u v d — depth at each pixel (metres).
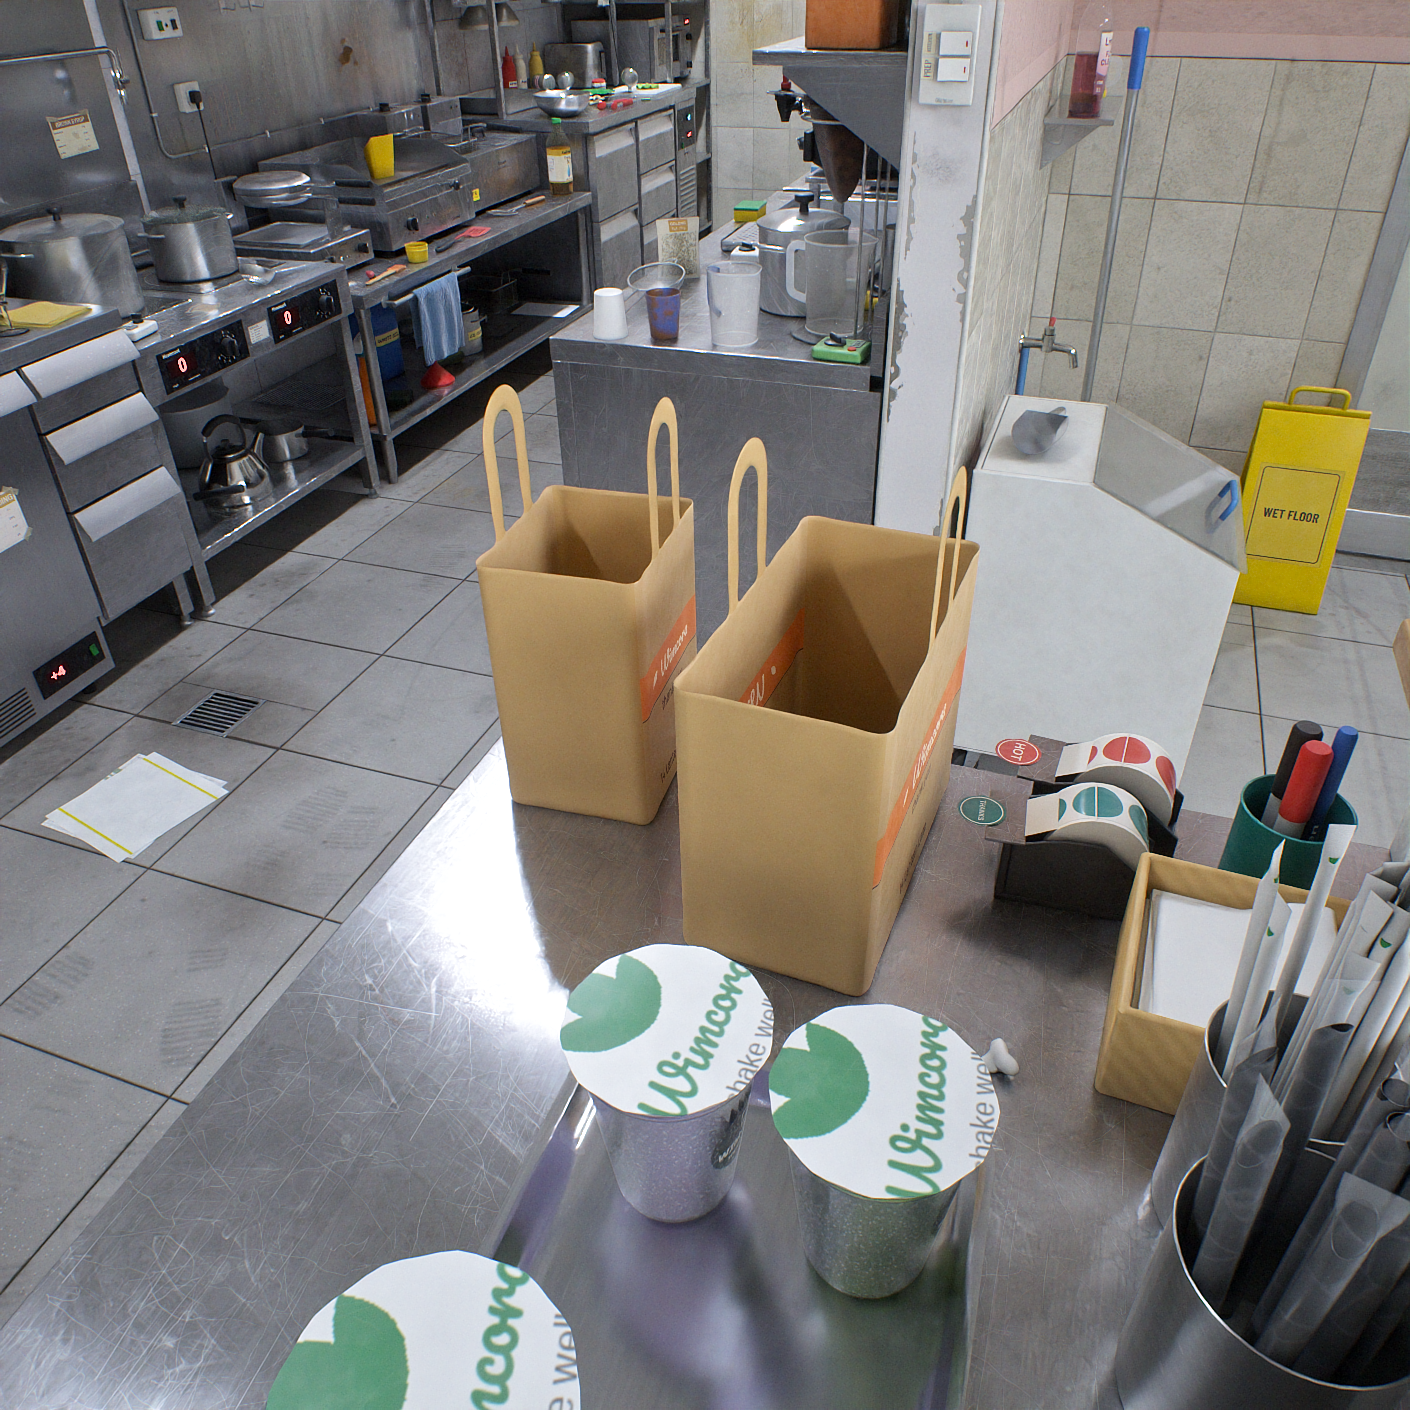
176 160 3.332
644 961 0.547
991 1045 0.642
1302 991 0.591
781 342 1.927
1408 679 0.660
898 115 1.646
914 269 1.684
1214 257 2.670
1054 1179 0.581
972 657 2.080
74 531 2.436
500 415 4.060
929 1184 0.447
